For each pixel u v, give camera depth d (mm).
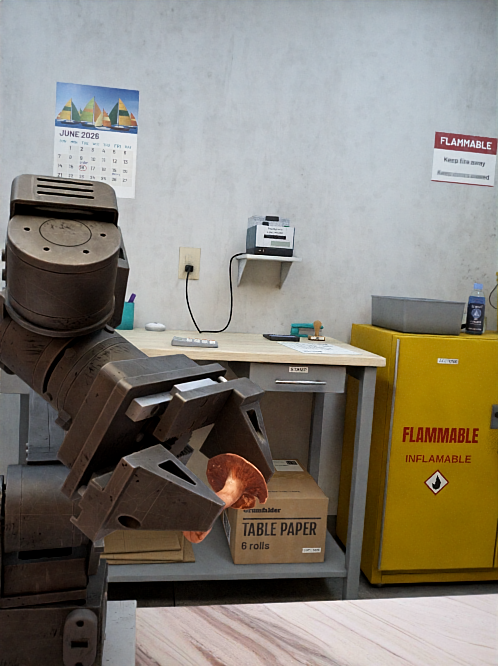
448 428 2045
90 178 2230
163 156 2267
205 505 281
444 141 2439
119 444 306
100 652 501
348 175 2391
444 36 2398
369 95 2372
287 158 2344
